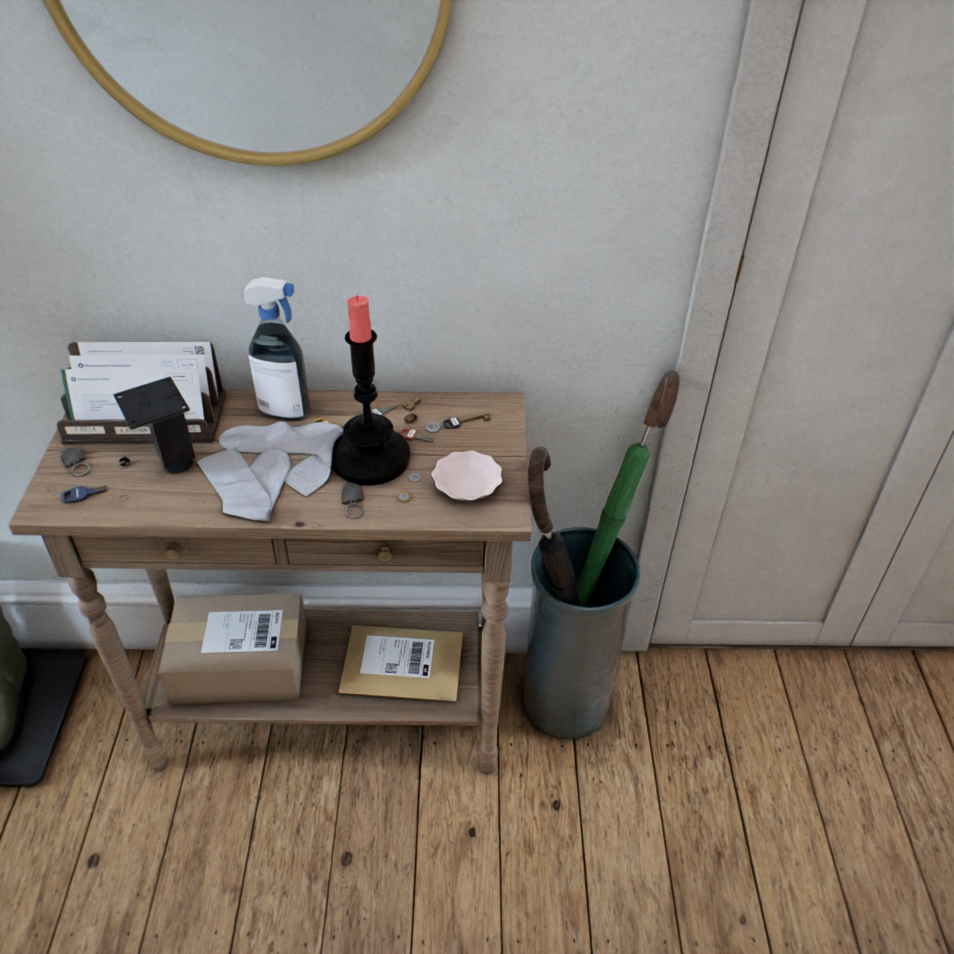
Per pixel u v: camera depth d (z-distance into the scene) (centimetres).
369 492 147.8
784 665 220.7
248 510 142.5
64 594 208.4
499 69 131.3
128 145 139.0
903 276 155.2
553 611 177.8
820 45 129.2
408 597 209.0
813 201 146.0
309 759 200.9
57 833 188.1
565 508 191.7
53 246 150.6
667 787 197.4
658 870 184.5
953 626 218.8
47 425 176.6
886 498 189.8
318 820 190.9
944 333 163.0
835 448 181.6
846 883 183.2
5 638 199.9
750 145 137.2
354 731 206.1
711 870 184.6
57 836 187.6
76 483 148.3
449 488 148.2
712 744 205.1
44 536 146.9
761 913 180.7
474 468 151.4
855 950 174.1
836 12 126.2
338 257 151.9
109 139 138.4
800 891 181.9
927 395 171.5
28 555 202.0
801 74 131.9
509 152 139.6
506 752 202.9
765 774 200.0
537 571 184.9
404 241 149.8
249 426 158.6
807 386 171.1
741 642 223.2
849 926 177.2
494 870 184.0
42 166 141.3
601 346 163.9
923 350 165.5
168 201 145.2
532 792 196.1
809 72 131.7
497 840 188.4
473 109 135.2
